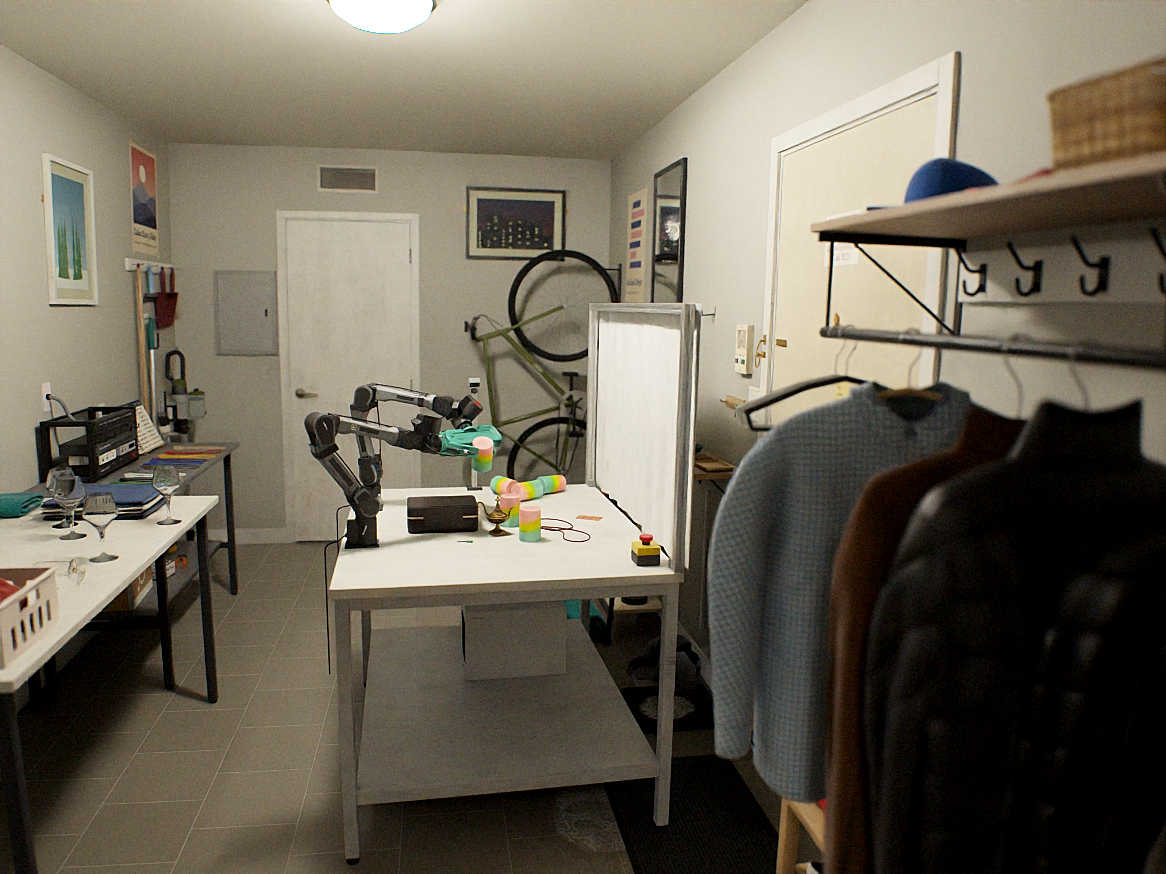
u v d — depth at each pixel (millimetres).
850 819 1167
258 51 3017
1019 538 1002
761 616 1506
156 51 3002
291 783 2627
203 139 4695
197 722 2989
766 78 2758
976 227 1477
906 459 1390
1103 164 993
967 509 964
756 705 1535
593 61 3114
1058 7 1427
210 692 3127
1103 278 1323
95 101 3732
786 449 1409
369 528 2471
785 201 2630
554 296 4965
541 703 2738
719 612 1447
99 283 3820
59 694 3150
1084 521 1000
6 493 2816
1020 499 981
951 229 1528
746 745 1495
